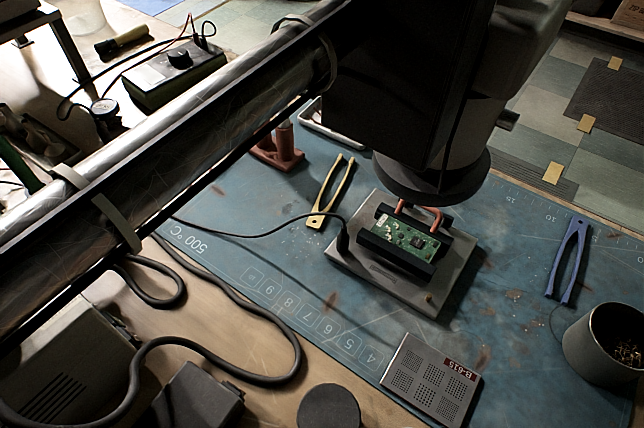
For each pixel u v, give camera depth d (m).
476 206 0.502
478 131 0.276
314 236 0.474
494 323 0.411
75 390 0.316
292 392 0.372
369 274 0.433
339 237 0.425
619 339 0.368
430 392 0.368
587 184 1.542
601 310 0.382
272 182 0.524
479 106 0.256
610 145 1.672
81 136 0.577
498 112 0.271
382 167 0.327
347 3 0.161
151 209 0.123
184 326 0.409
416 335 0.403
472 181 0.318
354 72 0.192
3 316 0.098
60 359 0.286
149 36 0.737
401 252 0.430
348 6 0.161
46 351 0.272
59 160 0.528
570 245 0.468
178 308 0.421
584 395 0.370
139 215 0.120
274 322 0.406
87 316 0.287
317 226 0.476
